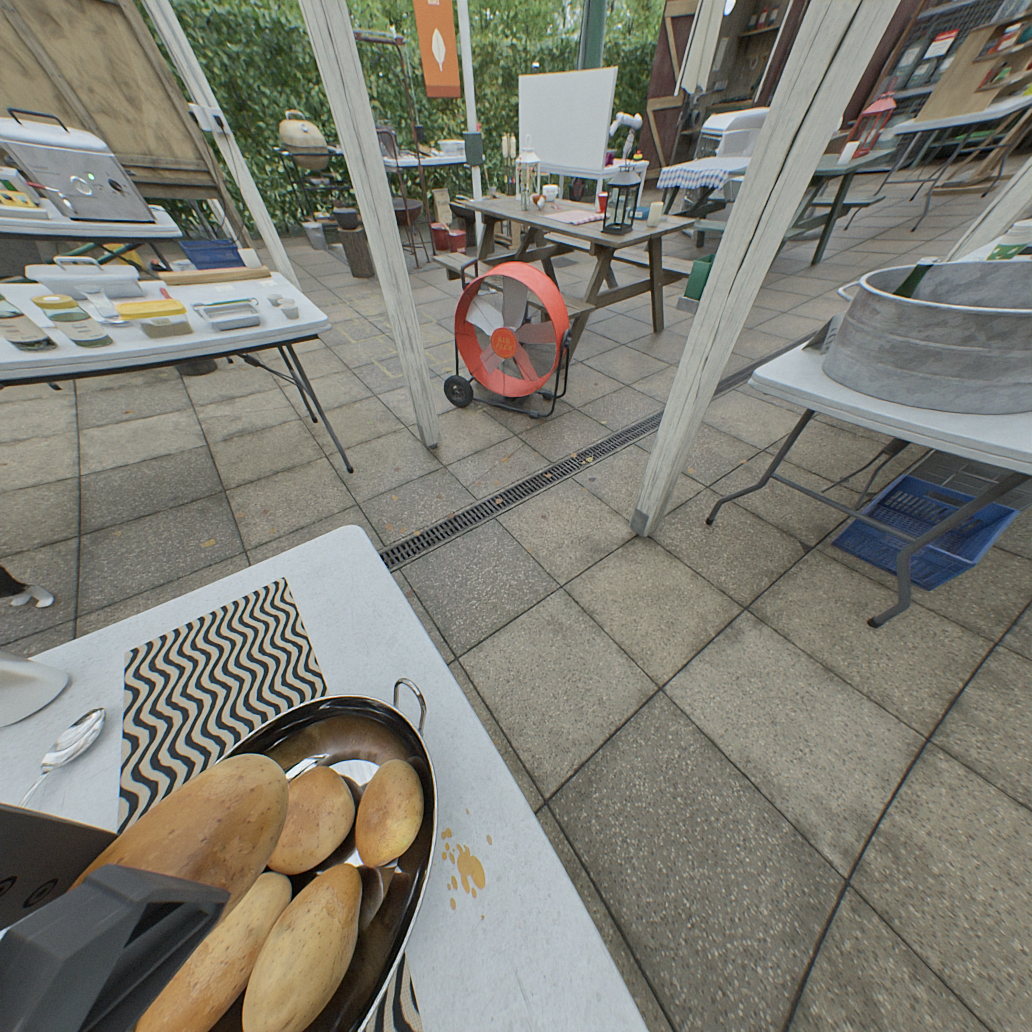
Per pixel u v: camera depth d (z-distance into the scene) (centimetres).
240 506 186.1
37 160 216.4
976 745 115.4
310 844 38.0
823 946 90.0
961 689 125.5
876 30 73.2
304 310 158.0
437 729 49.2
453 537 170.1
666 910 91.5
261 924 34.4
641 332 328.0
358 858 41.2
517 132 677.3
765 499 183.3
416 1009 35.5
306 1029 34.7
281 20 494.4
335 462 209.6
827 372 111.1
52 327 134.7
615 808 102.8
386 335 334.3
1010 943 93.1
